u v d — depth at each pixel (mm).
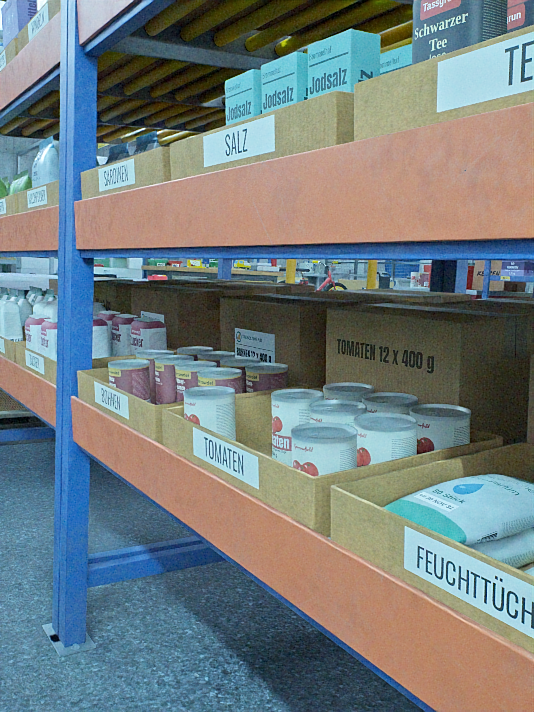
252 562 822
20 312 2273
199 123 2355
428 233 574
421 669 588
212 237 893
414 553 596
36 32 1599
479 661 532
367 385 1048
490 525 651
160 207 1021
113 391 1212
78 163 1362
